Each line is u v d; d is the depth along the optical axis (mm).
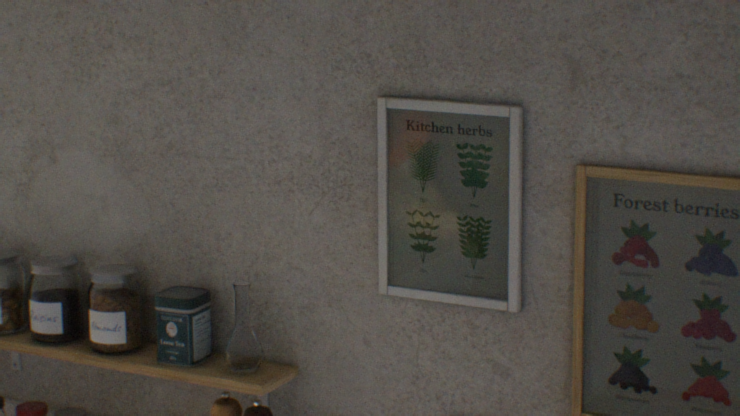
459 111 2452
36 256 2936
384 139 2524
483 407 2547
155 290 2819
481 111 2434
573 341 2432
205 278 2762
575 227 2396
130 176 2798
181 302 2676
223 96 2674
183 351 2694
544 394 2491
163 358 2714
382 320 2607
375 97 2536
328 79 2571
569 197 2409
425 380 2589
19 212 2936
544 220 2436
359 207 2588
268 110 2637
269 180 2661
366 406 2652
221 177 2706
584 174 2373
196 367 2699
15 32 2862
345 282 2627
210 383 2653
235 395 2777
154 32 2717
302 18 2574
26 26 2847
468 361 2544
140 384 2874
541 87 2398
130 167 2795
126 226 2823
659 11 2290
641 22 2305
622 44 2325
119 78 2770
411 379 2601
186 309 2676
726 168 2285
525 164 2434
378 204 2551
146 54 2734
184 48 2694
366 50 2529
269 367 2695
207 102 2692
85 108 2818
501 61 2421
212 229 2735
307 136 2610
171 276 2796
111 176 2818
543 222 2437
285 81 2611
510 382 2515
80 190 2858
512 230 2447
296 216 2649
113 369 2898
